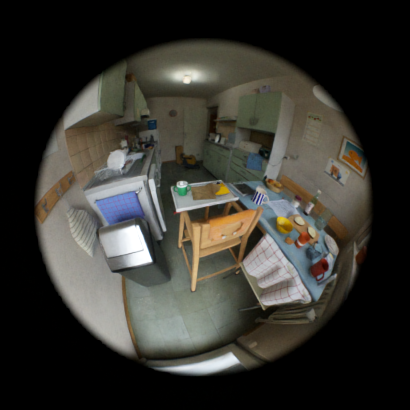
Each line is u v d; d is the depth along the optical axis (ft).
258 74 2.201
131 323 1.525
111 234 1.459
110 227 1.492
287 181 3.883
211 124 13.602
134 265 1.595
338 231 1.785
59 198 0.792
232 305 2.432
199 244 1.610
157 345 1.154
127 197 2.142
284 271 1.014
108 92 0.806
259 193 2.309
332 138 1.418
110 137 2.914
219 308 2.371
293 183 3.607
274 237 1.718
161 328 1.677
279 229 1.739
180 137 10.570
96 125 1.685
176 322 1.925
